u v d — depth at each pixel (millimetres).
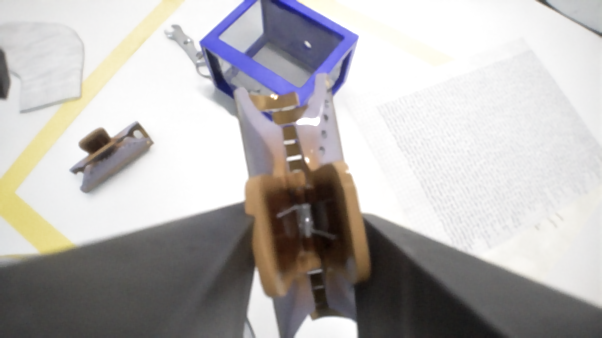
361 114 365
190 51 382
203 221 60
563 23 425
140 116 361
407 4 425
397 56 394
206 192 332
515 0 436
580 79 391
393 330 55
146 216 322
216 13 414
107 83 376
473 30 413
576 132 362
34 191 329
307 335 287
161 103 367
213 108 365
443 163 345
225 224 60
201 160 344
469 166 344
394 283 58
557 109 372
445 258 52
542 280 304
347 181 73
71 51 383
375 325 65
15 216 318
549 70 394
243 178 338
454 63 392
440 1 429
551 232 318
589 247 316
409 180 338
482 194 333
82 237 313
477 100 373
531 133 360
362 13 417
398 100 372
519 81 385
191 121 359
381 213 324
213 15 413
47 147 346
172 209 325
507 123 364
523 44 404
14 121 357
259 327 289
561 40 413
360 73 384
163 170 339
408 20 415
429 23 414
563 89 384
